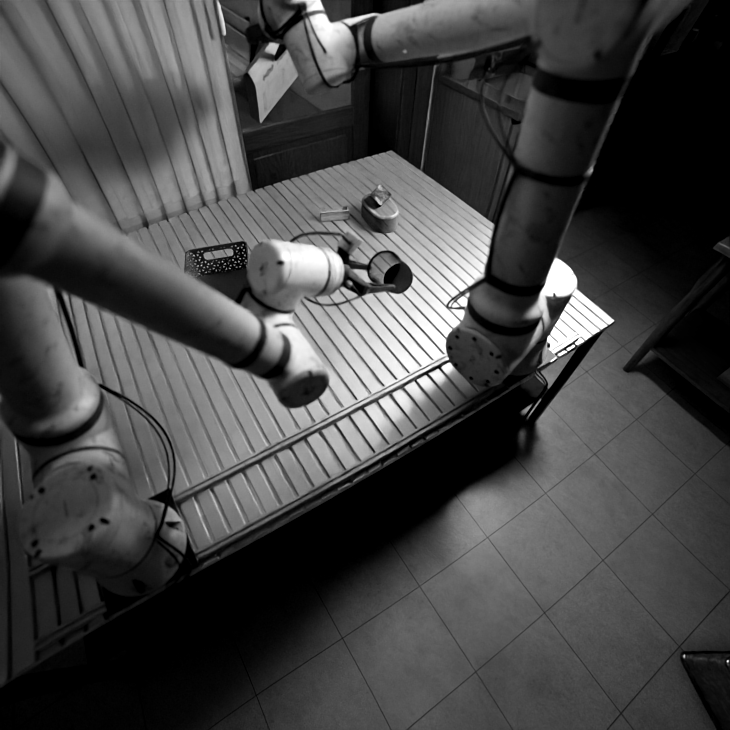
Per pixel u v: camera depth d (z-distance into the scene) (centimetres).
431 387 111.3
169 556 77.4
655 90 225.0
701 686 124.4
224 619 136.2
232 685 124.7
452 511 160.8
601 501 162.4
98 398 69.0
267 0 74.4
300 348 70.8
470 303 82.4
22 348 51.7
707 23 227.7
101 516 59.3
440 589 143.4
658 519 157.7
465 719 120.4
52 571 82.0
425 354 119.4
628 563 147.8
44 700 122.2
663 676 127.6
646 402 191.4
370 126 245.7
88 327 122.9
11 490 91.7
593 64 43.0
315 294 78.9
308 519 136.4
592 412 187.9
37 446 63.9
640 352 189.3
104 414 72.2
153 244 147.3
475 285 79.6
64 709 120.9
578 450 176.3
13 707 121.7
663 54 215.2
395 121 223.1
